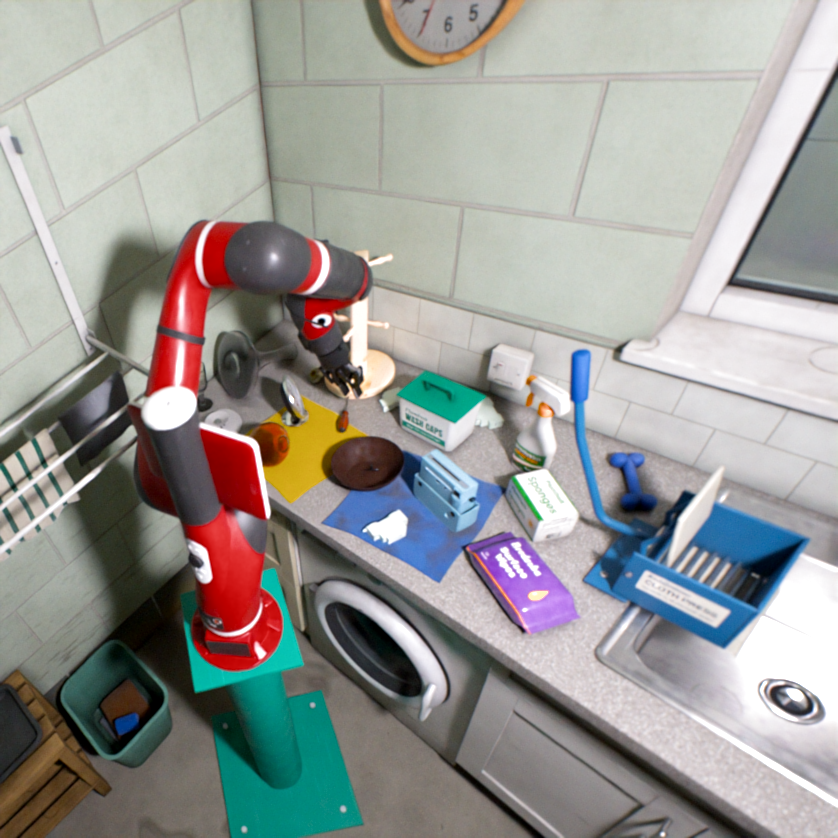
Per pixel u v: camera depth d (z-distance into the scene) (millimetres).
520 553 1109
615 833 1191
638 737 912
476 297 1333
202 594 1054
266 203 1657
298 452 1529
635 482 1157
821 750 964
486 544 1174
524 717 1203
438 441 1377
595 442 1274
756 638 1093
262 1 1316
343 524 1339
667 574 941
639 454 1187
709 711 903
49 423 1541
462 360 1462
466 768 1597
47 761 1675
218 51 1346
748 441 1062
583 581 1091
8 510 1273
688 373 1049
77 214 1316
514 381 1341
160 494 1048
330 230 1560
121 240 1418
